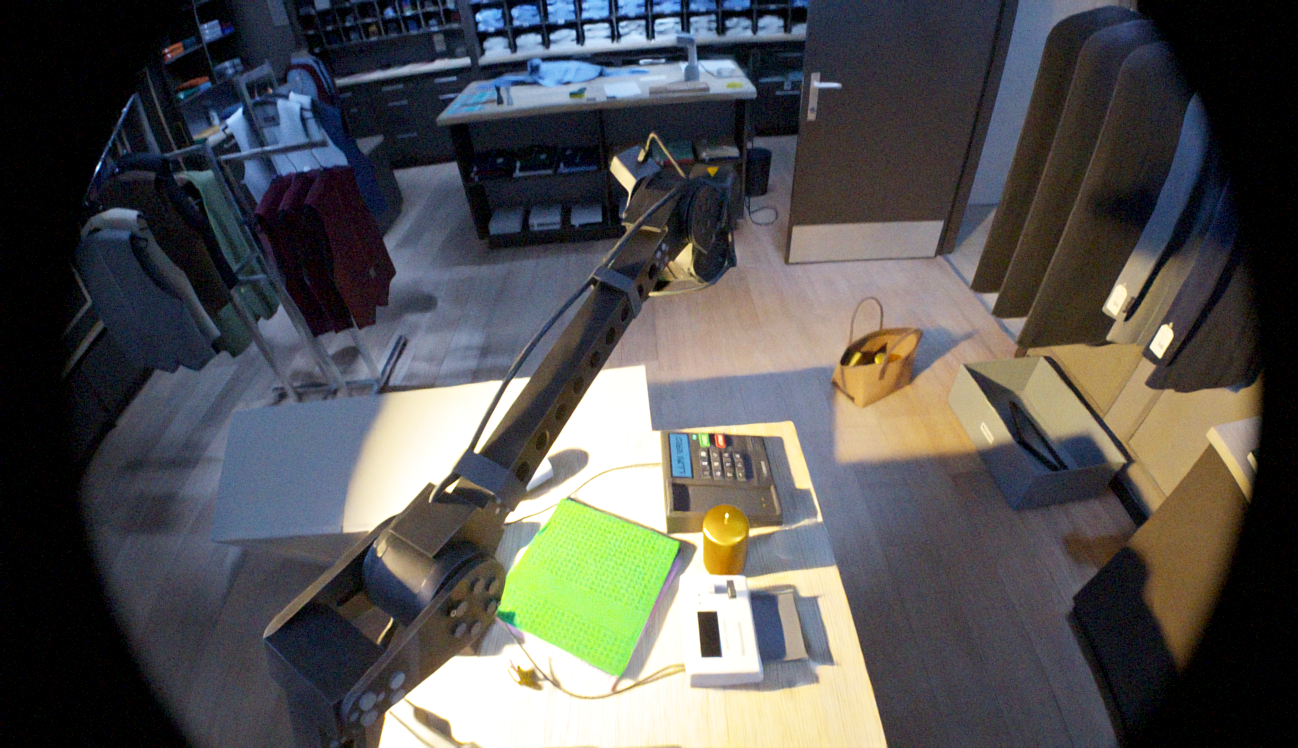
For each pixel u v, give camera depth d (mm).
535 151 3375
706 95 2965
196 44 3627
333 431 1294
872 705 656
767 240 3502
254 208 4366
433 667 308
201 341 1561
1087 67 1209
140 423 2520
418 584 311
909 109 2631
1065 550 1750
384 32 4276
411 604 309
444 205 4264
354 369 2745
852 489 2023
